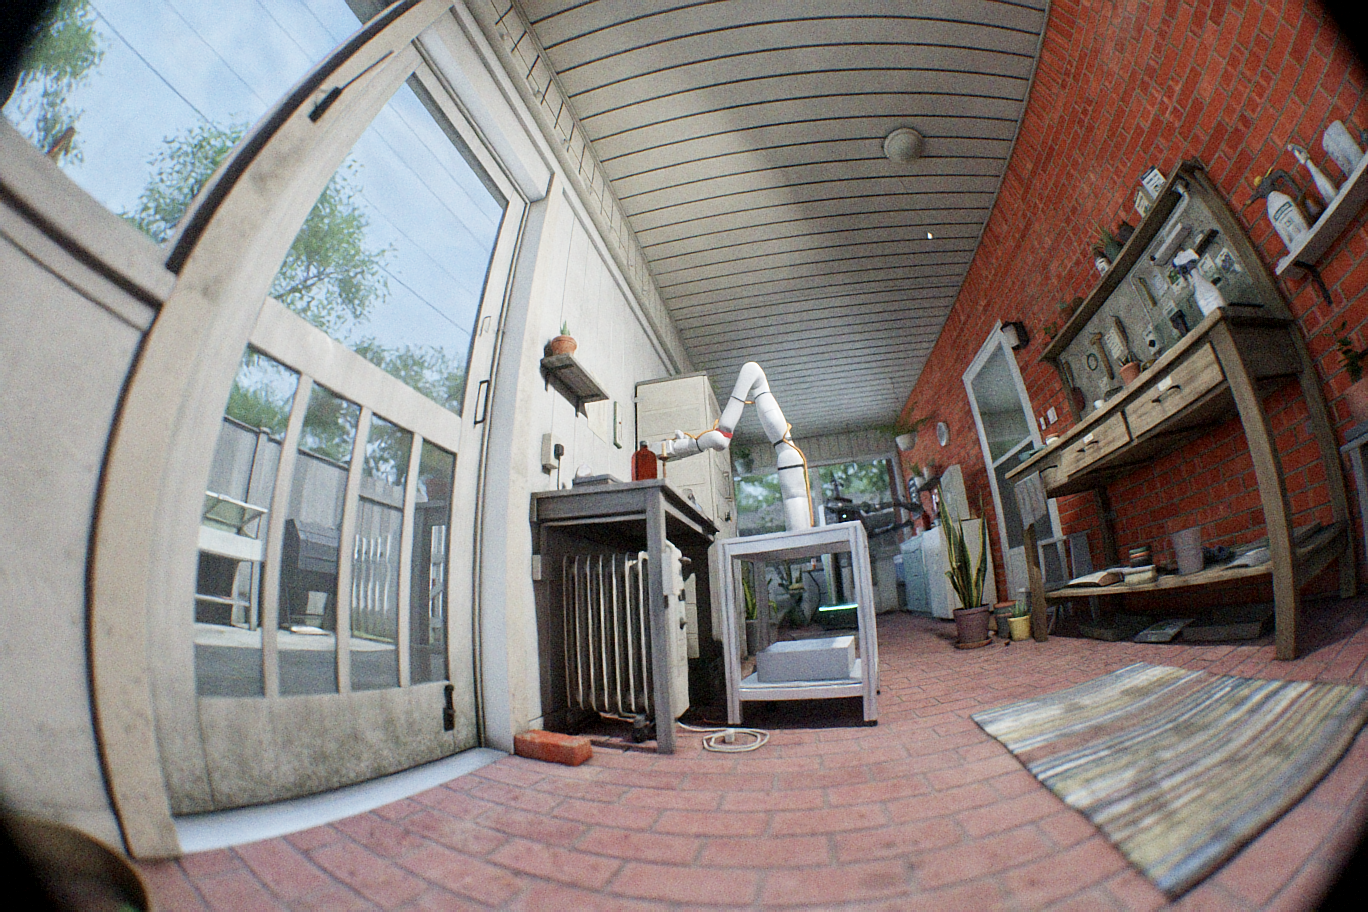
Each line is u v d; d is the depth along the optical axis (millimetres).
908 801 593
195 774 269
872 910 318
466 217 1286
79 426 188
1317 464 359
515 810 657
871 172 2195
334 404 781
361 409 850
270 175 462
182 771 248
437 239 1143
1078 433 1288
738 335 3924
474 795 695
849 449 6331
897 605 5499
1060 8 832
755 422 5896
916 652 2162
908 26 1268
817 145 2044
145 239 269
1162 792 255
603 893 412
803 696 1202
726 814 669
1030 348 2307
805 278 3184
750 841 556
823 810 634
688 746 1115
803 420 5906
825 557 4565
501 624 1114
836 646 1299
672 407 2538
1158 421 825
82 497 188
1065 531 2086
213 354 471
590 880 442
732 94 1754
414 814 555
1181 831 158
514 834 559
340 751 587
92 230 152
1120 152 1004
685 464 2410
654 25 1375
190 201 353
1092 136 1134
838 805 644
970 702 1075
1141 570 968
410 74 888
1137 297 1200
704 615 2136
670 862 502
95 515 207
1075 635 1459
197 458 438
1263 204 386
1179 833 158
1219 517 854
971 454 3540
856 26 1325
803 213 2555
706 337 3935
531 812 661
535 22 1287
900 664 1926
